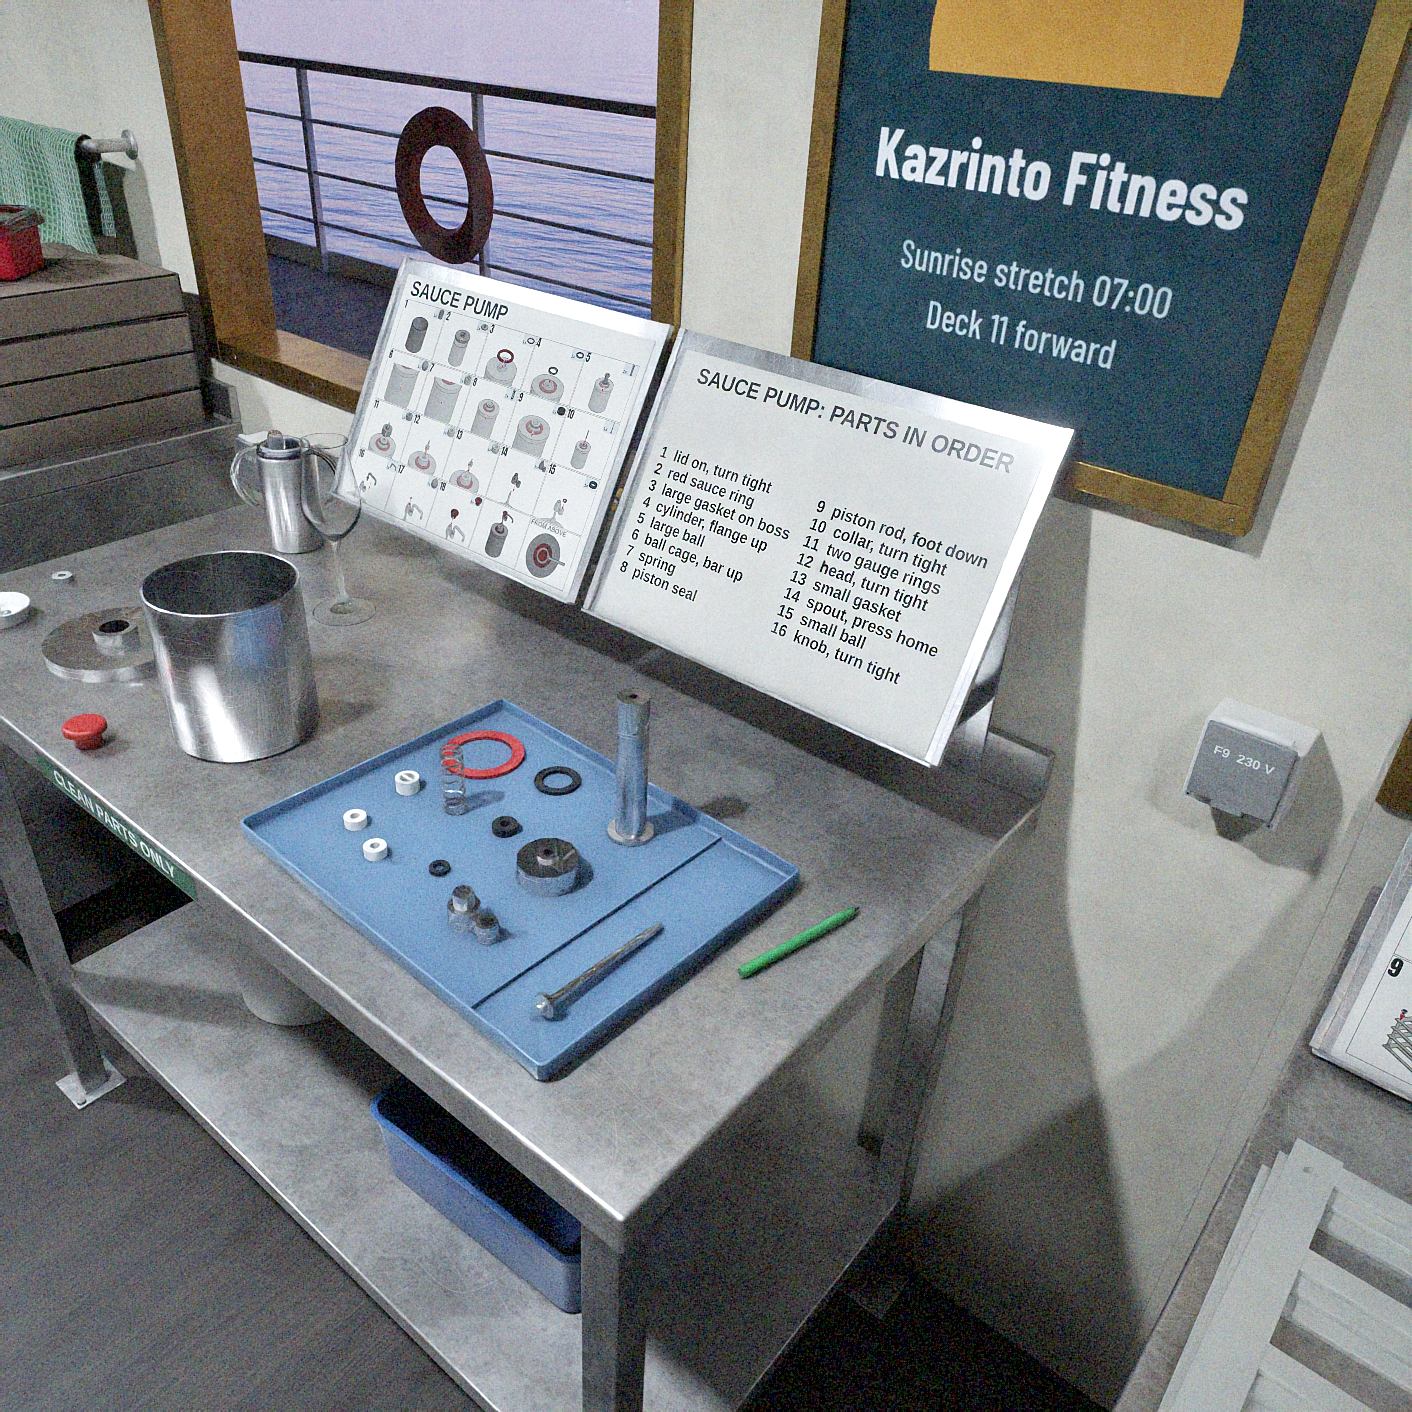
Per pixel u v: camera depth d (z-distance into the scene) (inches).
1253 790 39.11
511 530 53.34
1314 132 32.35
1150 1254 53.70
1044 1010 52.04
